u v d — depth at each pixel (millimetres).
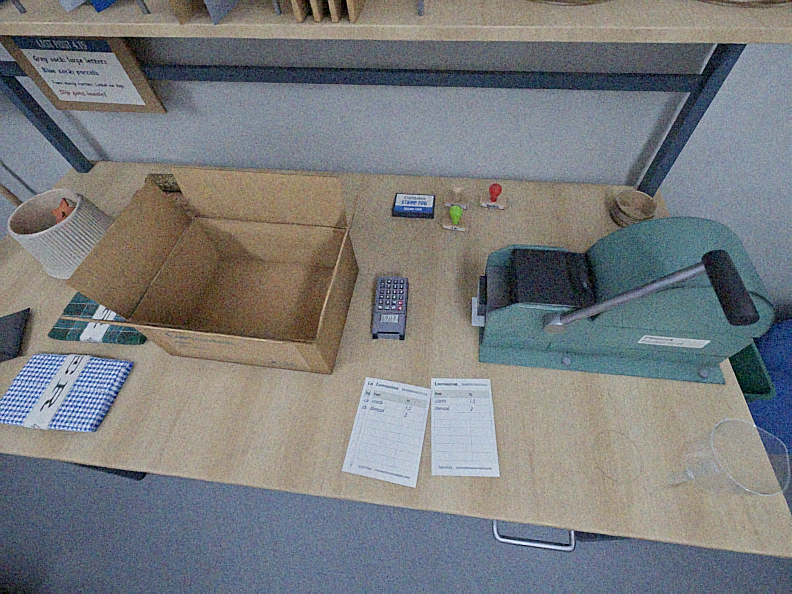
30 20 519
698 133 885
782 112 825
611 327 628
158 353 761
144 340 774
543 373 705
